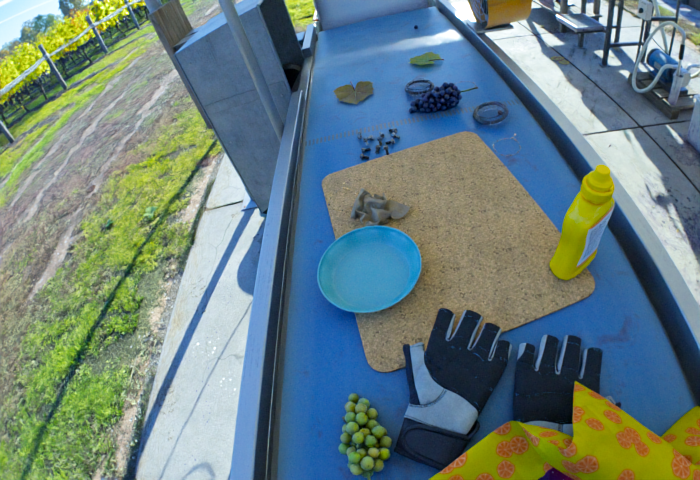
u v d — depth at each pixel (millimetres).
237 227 2129
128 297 1977
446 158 639
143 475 1241
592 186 326
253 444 366
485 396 347
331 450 371
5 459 1378
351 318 481
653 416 286
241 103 961
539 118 660
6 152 6385
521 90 716
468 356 381
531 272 446
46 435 1453
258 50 850
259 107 976
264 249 566
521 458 293
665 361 316
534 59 2606
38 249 2762
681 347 317
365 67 1006
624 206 433
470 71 845
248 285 1803
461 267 482
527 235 485
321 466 361
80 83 8368
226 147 1074
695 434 234
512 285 442
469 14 3630
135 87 5407
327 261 531
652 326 347
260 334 463
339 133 792
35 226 3102
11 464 1354
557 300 409
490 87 773
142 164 3110
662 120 1781
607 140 1800
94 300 2057
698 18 2647
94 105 5694
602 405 259
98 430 1428
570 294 408
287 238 620
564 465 227
